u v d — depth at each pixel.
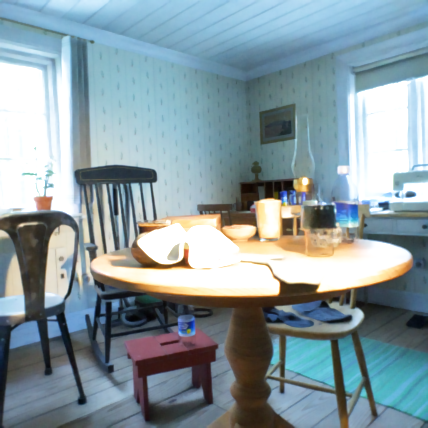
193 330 1.660
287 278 0.645
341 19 2.782
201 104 3.525
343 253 0.927
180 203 3.355
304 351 2.182
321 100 3.325
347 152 3.163
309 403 1.647
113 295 1.945
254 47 3.237
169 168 3.277
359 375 1.869
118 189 2.591
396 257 0.841
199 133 3.507
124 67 2.990
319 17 2.735
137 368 1.548
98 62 2.844
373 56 2.967
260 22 2.775
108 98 2.898
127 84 3.008
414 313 2.726
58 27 2.628
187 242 0.855
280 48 3.282
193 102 3.461
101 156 2.857
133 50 3.035
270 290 0.647
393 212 2.569
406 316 2.727
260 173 3.857
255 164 3.732
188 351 1.620
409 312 2.814
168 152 3.271
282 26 2.865
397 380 1.805
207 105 3.575
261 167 3.844
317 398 1.684
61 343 2.481
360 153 3.194
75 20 2.629
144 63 3.114
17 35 2.456
